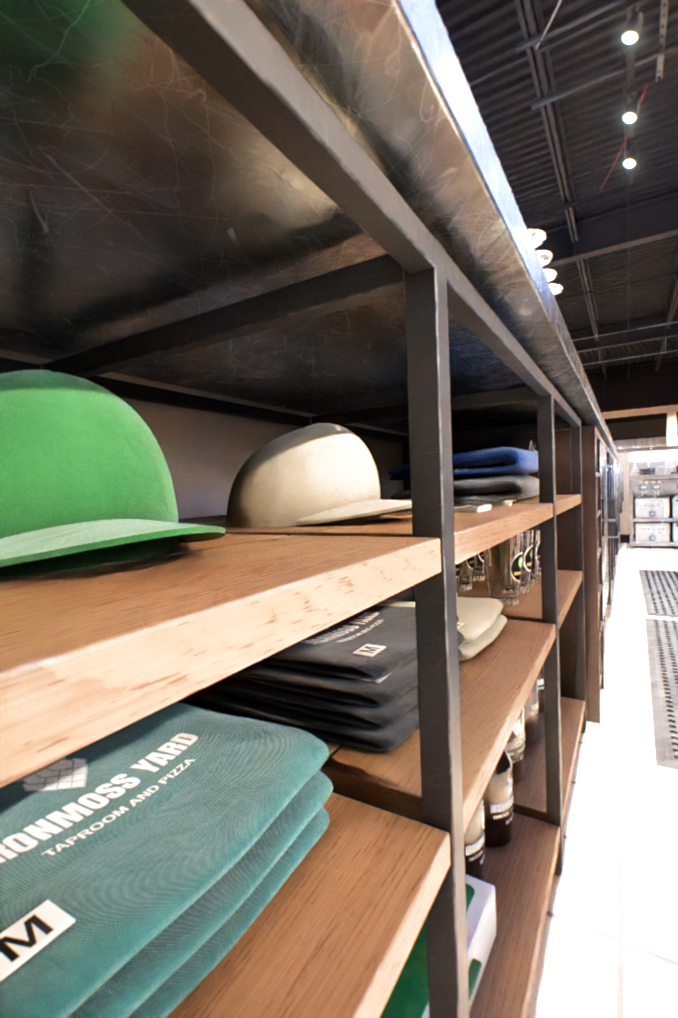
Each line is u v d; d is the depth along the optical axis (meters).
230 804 0.296
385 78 0.221
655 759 1.225
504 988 0.590
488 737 0.476
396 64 0.214
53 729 0.110
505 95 5.145
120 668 0.125
